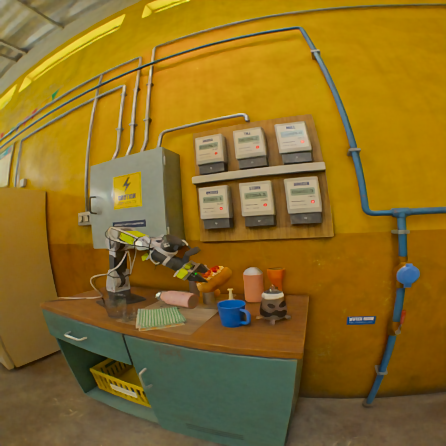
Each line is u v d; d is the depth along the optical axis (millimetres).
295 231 878
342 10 682
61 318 736
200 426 544
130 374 1045
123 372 1051
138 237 737
